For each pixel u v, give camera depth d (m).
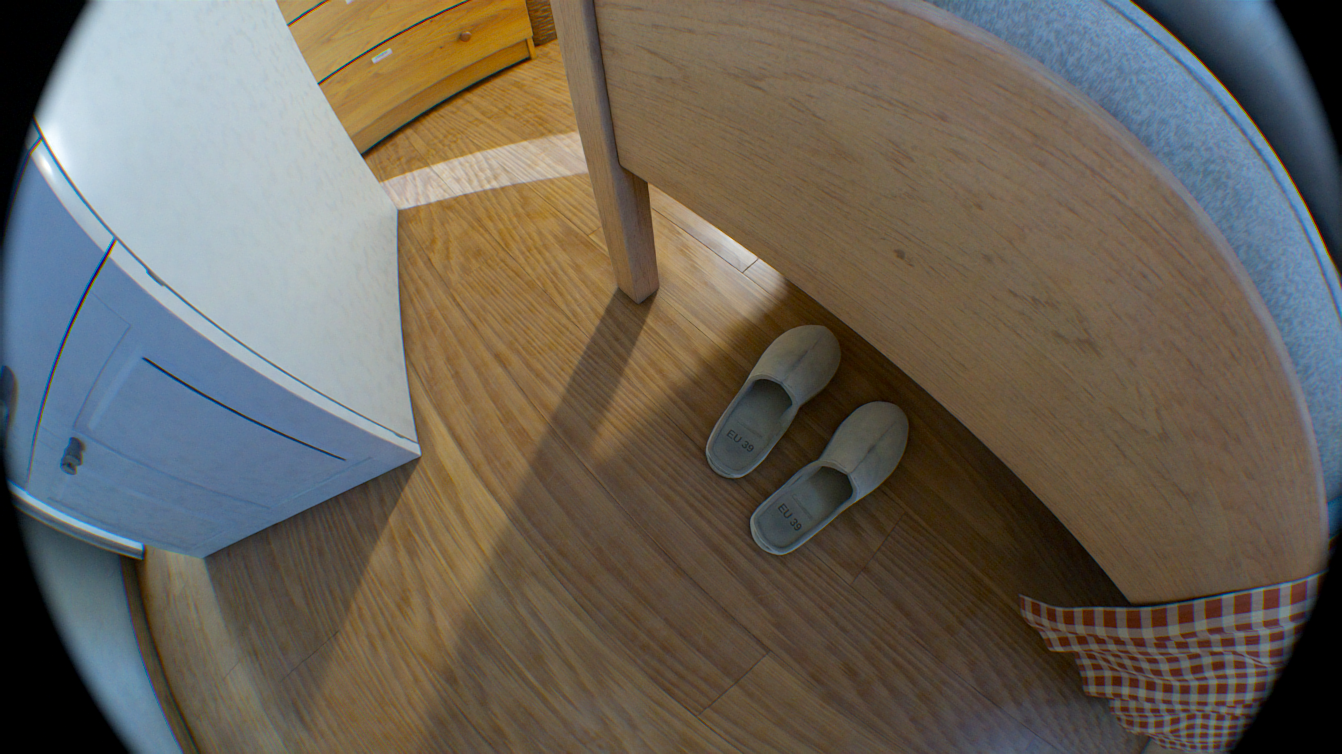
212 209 0.206
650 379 0.580
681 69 0.242
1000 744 0.276
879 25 0.132
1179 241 0.075
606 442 0.538
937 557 0.442
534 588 0.445
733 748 0.340
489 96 1.021
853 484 0.429
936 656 0.375
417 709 0.343
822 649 0.400
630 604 0.438
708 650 0.408
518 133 0.896
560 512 0.493
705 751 0.339
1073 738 0.230
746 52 0.196
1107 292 0.120
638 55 0.259
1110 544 0.173
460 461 0.524
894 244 0.217
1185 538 0.104
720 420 0.528
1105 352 0.134
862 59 0.152
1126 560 0.160
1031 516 0.449
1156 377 0.110
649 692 0.382
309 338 0.351
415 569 0.447
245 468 0.317
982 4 0.126
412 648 0.390
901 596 0.423
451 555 0.460
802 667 0.391
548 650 0.406
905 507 0.479
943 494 0.483
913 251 0.209
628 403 0.563
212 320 0.197
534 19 1.105
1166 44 0.055
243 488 0.338
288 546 0.437
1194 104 0.058
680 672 0.395
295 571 0.418
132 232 0.099
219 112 0.202
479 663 0.391
